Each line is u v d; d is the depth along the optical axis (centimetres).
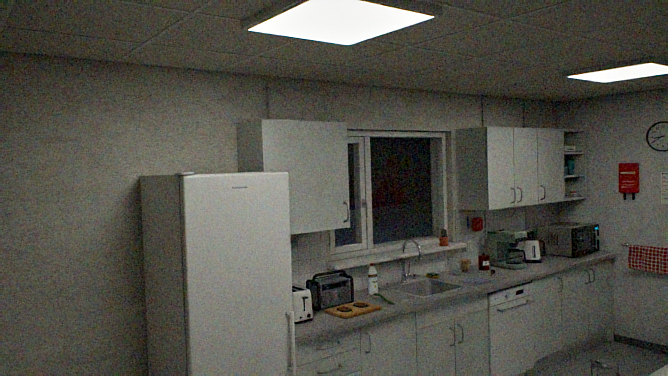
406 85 419.8
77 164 285.2
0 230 264.1
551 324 465.2
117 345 298.6
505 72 371.8
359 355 331.1
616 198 528.3
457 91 464.8
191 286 253.6
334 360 319.1
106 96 293.8
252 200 273.2
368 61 318.2
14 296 268.0
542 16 231.3
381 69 346.1
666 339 498.3
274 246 281.4
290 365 288.3
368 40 263.6
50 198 277.4
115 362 298.0
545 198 503.2
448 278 436.2
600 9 223.6
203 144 328.6
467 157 465.4
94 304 291.0
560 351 486.8
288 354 287.4
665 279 496.5
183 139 320.8
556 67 360.3
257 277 275.3
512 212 526.0
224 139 337.2
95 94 290.3
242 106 344.7
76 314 285.6
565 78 410.6
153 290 292.3
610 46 298.4
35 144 273.0
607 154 533.3
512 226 526.2
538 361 464.9
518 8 218.0
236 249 267.9
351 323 321.7
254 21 214.1
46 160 276.2
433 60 321.6
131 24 223.3
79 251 286.1
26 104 270.5
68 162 282.5
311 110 378.1
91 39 246.1
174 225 262.1
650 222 504.4
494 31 255.0
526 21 238.7
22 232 269.9
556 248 520.5
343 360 323.3
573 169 547.6
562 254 515.8
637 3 216.7
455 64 337.1
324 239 385.0
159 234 280.2
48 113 276.5
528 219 543.0
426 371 368.4
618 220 527.8
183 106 320.6
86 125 287.7
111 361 296.7
